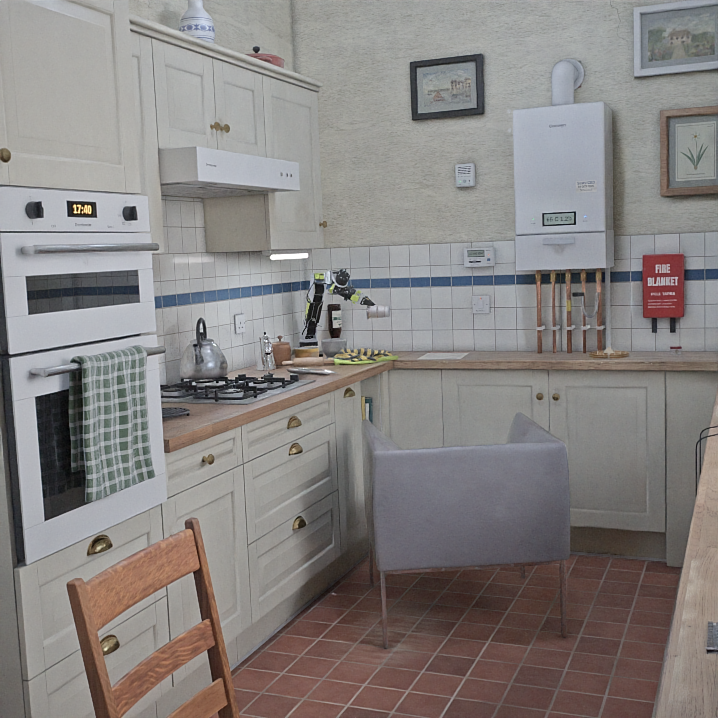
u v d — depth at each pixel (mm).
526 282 4649
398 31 4750
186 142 3425
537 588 4015
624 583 4032
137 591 1703
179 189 3506
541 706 2991
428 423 4561
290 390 3684
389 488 3384
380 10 4772
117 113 2629
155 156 3245
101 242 2518
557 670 3238
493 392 4426
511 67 4565
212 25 3753
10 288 2207
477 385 4453
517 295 4675
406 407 4594
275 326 4771
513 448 3402
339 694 3128
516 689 3112
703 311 4364
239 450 3258
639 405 4187
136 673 1656
